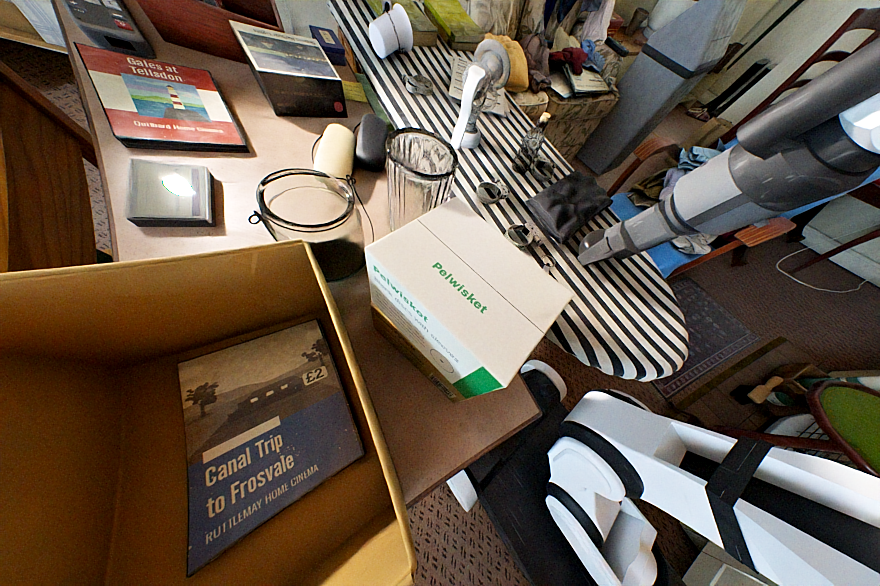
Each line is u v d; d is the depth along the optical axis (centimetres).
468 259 22.1
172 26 51.4
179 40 52.6
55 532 21.0
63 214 42.6
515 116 65.7
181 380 27.3
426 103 58.0
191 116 44.5
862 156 23.6
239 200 40.9
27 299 18.9
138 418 26.6
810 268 211.5
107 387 26.3
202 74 49.5
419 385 33.9
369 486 27.5
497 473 79.0
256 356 29.5
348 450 27.4
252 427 26.6
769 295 186.9
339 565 21.2
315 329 32.4
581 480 50.1
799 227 216.5
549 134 174.2
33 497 20.6
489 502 76.0
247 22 52.4
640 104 183.8
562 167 59.6
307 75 49.7
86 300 20.2
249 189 42.3
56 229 40.7
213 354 28.8
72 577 21.3
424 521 83.7
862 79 21.3
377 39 58.2
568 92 155.1
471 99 42.4
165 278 20.7
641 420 46.6
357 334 35.2
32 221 38.8
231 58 55.3
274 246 22.4
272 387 28.5
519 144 59.8
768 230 101.2
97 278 19.0
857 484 34.1
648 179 145.6
